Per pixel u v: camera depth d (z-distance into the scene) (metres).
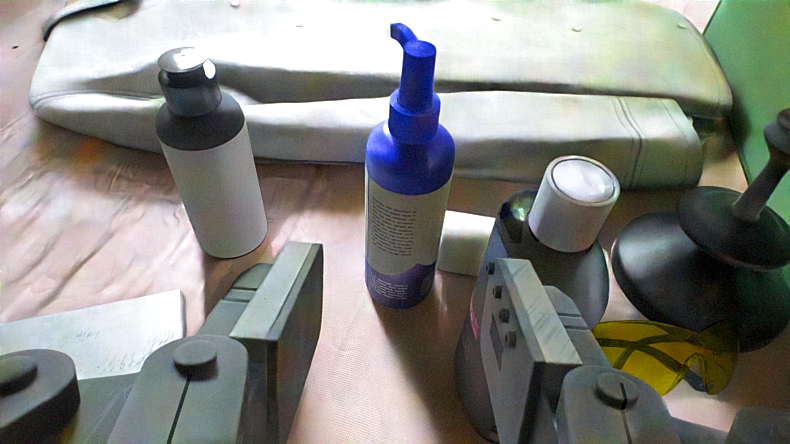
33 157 0.447
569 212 0.180
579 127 0.439
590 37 0.581
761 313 0.340
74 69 0.477
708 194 0.357
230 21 0.588
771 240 0.325
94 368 0.308
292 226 0.411
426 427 0.310
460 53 0.511
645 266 0.367
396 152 0.262
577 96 0.468
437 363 0.339
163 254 0.385
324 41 0.512
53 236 0.390
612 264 0.393
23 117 0.483
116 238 0.392
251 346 0.067
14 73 0.531
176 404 0.052
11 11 0.618
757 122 0.489
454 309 0.368
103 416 0.056
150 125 0.426
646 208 0.449
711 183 0.476
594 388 0.060
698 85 0.507
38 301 0.351
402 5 0.641
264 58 0.480
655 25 0.591
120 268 0.374
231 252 0.379
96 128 0.435
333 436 0.303
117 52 0.518
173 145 0.302
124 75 0.463
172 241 0.394
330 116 0.429
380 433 0.306
